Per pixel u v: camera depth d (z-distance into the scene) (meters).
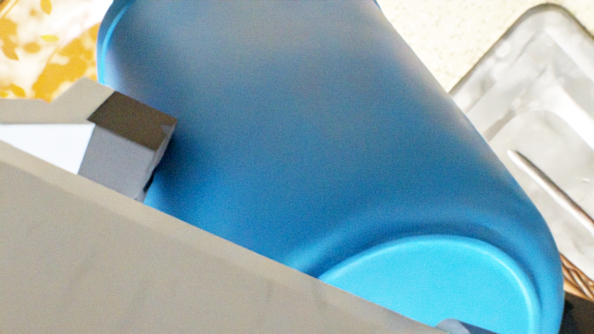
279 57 0.119
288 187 0.091
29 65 0.396
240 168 0.098
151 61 0.135
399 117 0.101
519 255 0.094
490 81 0.455
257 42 0.125
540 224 0.096
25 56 0.392
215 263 0.059
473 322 0.097
